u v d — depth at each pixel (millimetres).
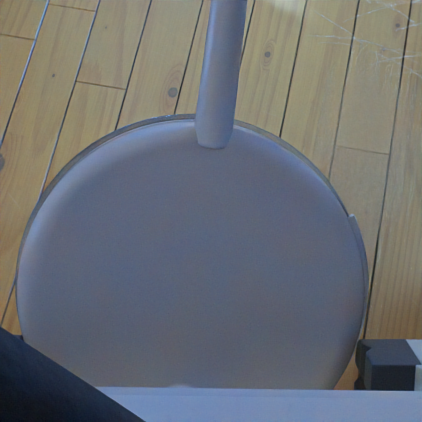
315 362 177
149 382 175
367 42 1478
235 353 176
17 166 1408
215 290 174
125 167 171
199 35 1494
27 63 1485
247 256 174
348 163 1392
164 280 174
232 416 119
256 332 176
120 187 172
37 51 1493
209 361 176
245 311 175
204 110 171
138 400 124
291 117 1427
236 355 176
